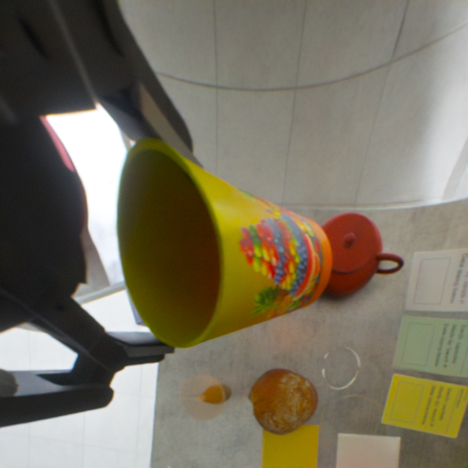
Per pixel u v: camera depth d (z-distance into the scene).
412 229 0.403
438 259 0.401
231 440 0.476
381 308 0.419
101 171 0.556
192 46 1.249
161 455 0.499
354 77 1.179
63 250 0.103
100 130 0.549
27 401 0.110
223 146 1.258
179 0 1.247
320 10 1.186
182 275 0.192
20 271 0.089
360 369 0.433
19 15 0.089
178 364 0.475
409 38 1.157
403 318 0.415
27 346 1.505
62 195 0.100
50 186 0.097
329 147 1.200
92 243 0.574
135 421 1.464
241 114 1.238
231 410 0.471
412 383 0.423
